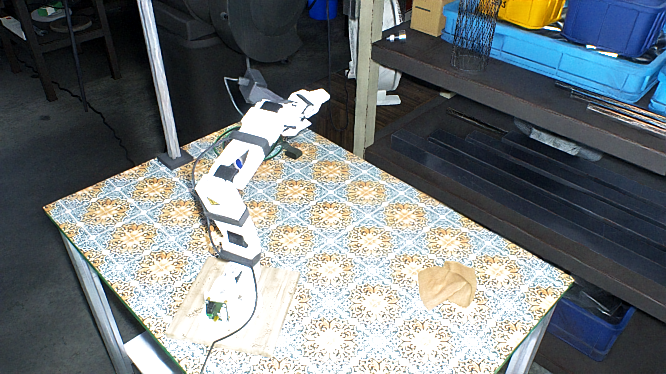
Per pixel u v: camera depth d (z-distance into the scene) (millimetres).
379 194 1134
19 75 3142
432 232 1042
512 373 1120
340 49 3525
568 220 1318
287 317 872
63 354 1645
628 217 1331
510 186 1424
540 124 1196
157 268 953
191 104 1955
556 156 1542
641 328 1585
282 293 895
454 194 1477
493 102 1257
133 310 878
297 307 889
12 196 2250
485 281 943
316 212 1083
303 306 891
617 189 1435
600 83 1209
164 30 1798
